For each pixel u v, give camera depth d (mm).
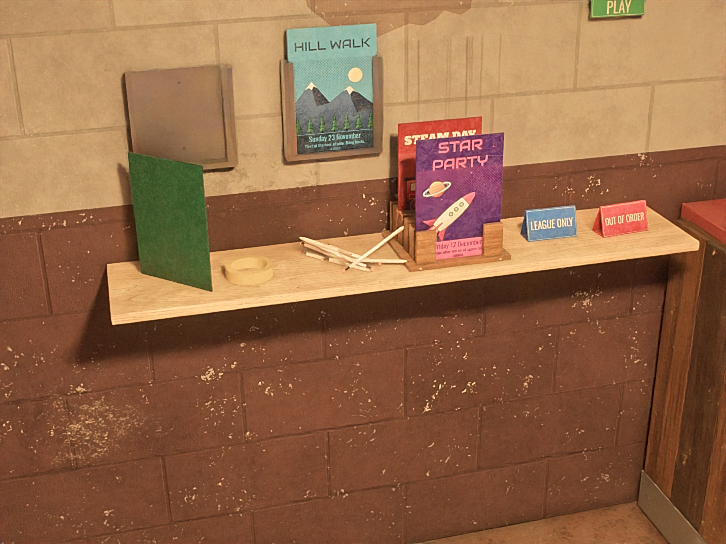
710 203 2477
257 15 2066
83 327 2239
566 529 2778
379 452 2583
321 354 2424
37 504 2387
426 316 2457
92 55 2012
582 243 2257
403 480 2639
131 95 2028
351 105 2162
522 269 2166
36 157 2064
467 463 2672
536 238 2271
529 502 2783
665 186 2487
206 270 2038
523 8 2207
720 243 2344
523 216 2416
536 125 2329
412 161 2188
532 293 2510
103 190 2128
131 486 2434
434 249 2128
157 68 2056
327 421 2504
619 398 2718
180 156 2136
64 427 2325
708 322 2402
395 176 2289
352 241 2287
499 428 2653
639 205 2308
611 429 2755
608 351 2645
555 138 2355
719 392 2390
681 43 2341
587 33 2270
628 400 2729
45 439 2324
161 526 2502
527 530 2777
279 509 2574
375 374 2486
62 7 1961
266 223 2253
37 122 2037
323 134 2172
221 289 2065
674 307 2545
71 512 2420
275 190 2228
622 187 2456
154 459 2420
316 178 2241
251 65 2104
